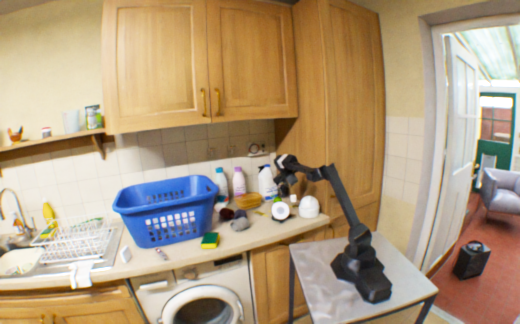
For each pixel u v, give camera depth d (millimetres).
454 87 1046
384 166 1388
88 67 1020
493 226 1983
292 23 1192
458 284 1350
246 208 1346
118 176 1223
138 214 858
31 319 589
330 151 1138
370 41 1154
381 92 1251
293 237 1139
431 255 1330
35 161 959
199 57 1014
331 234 1268
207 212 1025
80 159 1099
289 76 1245
